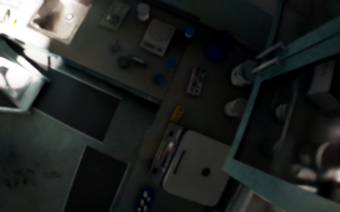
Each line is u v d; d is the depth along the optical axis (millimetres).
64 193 1968
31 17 1174
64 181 1979
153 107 2142
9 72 1727
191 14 1248
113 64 1232
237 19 1090
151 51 1242
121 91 2113
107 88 2097
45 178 1950
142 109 2128
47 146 1979
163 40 1231
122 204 1186
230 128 1295
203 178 1014
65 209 1953
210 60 1306
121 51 1242
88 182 2010
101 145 2055
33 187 1922
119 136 2083
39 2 1185
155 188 1217
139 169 1213
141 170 1214
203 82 1291
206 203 1011
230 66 1320
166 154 1083
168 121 1251
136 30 1261
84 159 2021
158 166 1099
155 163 1134
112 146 2068
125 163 2071
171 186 993
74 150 2016
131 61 1246
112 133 2076
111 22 1198
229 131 1293
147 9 1163
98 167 2034
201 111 1279
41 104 1994
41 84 1879
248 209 917
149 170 1192
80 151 2024
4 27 1143
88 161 2025
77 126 2033
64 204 1955
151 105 2141
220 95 1299
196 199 1006
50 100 2010
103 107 2079
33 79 1856
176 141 1064
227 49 1114
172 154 1048
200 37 1308
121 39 1247
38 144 1966
